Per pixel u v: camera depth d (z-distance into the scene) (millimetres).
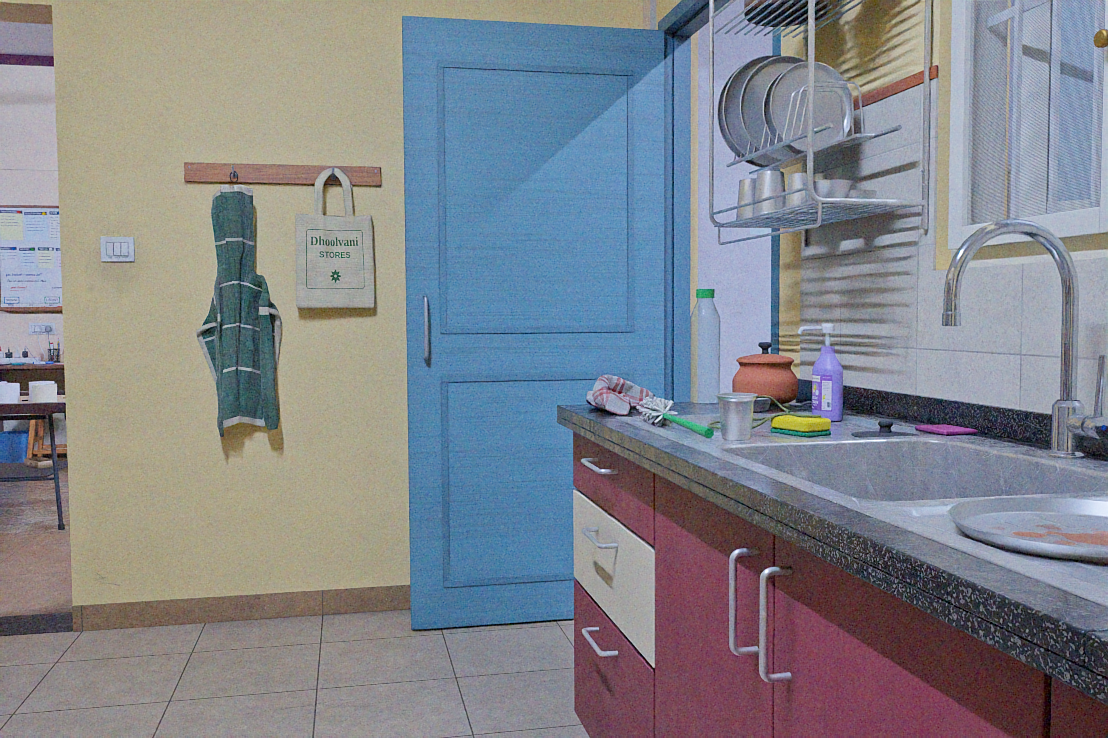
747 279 3570
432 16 3444
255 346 3354
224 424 3260
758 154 2112
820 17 2165
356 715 2599
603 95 3308
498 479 3305
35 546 4537
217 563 3393
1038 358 1562
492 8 3486
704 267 3533
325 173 3351
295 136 3370
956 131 1783
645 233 3364
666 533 1612
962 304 1752
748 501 1183
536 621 3383
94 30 3222
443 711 2621
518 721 2554
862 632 998
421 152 3193
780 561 1186
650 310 3383
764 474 1268
